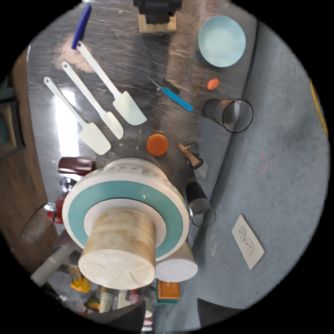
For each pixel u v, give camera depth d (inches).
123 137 17.04
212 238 20.63
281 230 9.85
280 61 10.89
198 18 12.31
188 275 21.56
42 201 66.46
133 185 12.17
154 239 12.63
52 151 17.59
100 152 17.16
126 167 12.81
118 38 13.01
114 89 14.67
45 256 85.86
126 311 2.73
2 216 72.05
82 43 12.86
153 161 18.34
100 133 16.18
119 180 12.01
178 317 28.44
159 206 13.11
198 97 15.38
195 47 13.43
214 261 18.95
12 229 76.23
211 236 21.03
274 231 10.49
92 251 9.47
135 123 16.19
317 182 7.56
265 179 12.35
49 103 15.27
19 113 49.56
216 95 15.30
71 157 17.97
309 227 7.53
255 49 14.37
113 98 15.30
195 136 17.11
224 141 17.40
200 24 12.55
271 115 12.20
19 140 51.15
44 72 13.92
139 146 17.51
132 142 17.30
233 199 16.93
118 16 12.16
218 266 17.72
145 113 15.99
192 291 24.27
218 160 18.41
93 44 13.13
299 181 9.00
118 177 11.90
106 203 12.73
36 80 14.19
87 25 12.35
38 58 13.27
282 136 10.88
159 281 25.16
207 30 12.55
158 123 16.44
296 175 9.30
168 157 18.15
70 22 12.06
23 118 50.41
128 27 12.62
